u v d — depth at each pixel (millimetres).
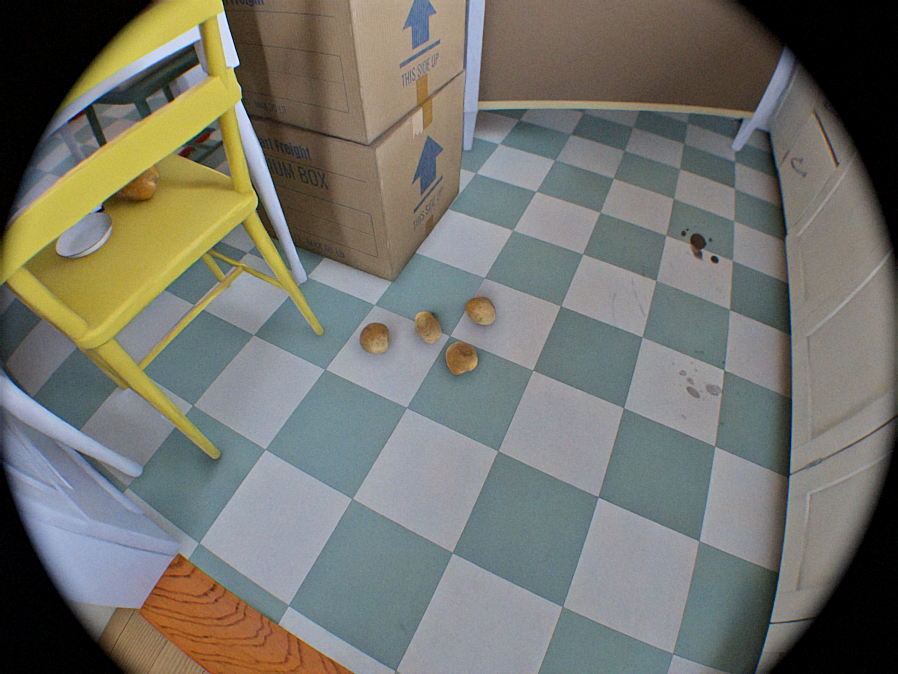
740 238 1265
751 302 1110
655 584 718
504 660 652
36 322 1028
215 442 857
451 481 825
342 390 934
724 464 847
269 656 639
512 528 777
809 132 1114
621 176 1426
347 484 817
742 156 1568
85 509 536
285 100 775
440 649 661
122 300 502
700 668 631
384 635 671
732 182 1449
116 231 579
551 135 1568
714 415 913
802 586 559
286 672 626
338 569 729
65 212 357
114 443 844
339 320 1044
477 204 1312
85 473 769
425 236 1205
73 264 541
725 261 1200
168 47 518
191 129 450
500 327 1041
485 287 1115
